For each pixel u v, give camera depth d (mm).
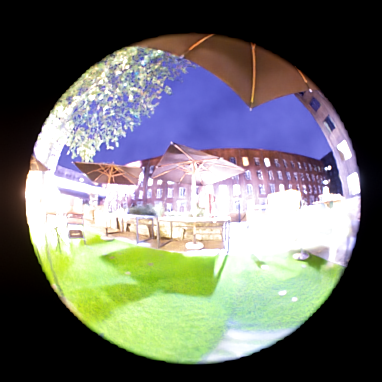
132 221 3917
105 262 1084
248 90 612
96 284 514
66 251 695
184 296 751
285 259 1109
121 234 3166
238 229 4850
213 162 2542
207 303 635
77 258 752
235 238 3154
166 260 1658
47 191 2102
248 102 768
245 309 456
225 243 2546
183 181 3632
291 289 432
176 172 3144
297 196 1856
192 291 835
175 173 3174
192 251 2187
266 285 704
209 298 710
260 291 642
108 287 580
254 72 351
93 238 1961
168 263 1535
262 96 613
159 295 723
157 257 1763
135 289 729
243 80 497
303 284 379
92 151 3313
